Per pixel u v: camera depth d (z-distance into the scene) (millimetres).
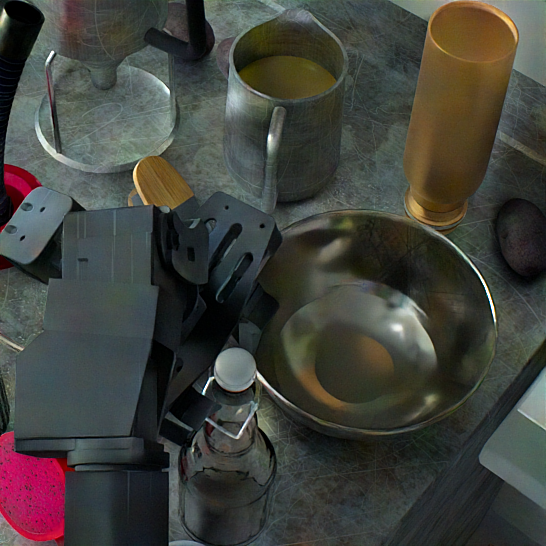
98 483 492
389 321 943
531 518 1472
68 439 502
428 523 998
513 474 830
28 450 508
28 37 897
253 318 650
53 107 1056
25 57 914
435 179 929
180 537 850
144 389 509
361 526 839
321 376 923
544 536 1473
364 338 941
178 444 890
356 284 958
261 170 1022
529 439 837
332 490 862
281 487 868
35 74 1188
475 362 855
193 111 1134
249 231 633
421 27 1073
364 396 906
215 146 1102
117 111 1139
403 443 880
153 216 523
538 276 967
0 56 910
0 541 862
